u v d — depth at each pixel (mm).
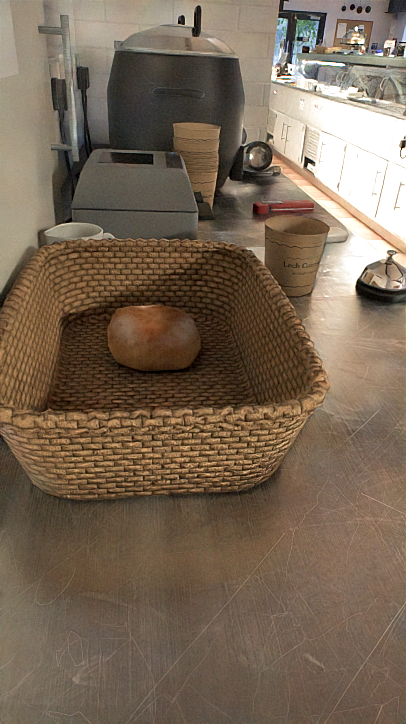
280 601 340
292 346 449
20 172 592
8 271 524
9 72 547
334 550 377
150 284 653
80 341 606
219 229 1038
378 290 769
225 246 641
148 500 409
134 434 348
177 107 1092
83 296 640
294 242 715
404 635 324
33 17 696
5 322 432
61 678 291
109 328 566
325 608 337
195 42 1078
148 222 836
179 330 547
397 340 667
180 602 335
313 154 5734
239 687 292
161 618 325
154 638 314
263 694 290
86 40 1689
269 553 372
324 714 283
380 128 3927
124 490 394
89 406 499
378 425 509
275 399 466
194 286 662
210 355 594
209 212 893
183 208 829
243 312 603
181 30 1103
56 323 587
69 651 304
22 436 340
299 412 353
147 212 827
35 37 707
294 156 5991
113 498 403
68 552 363
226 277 649
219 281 655
